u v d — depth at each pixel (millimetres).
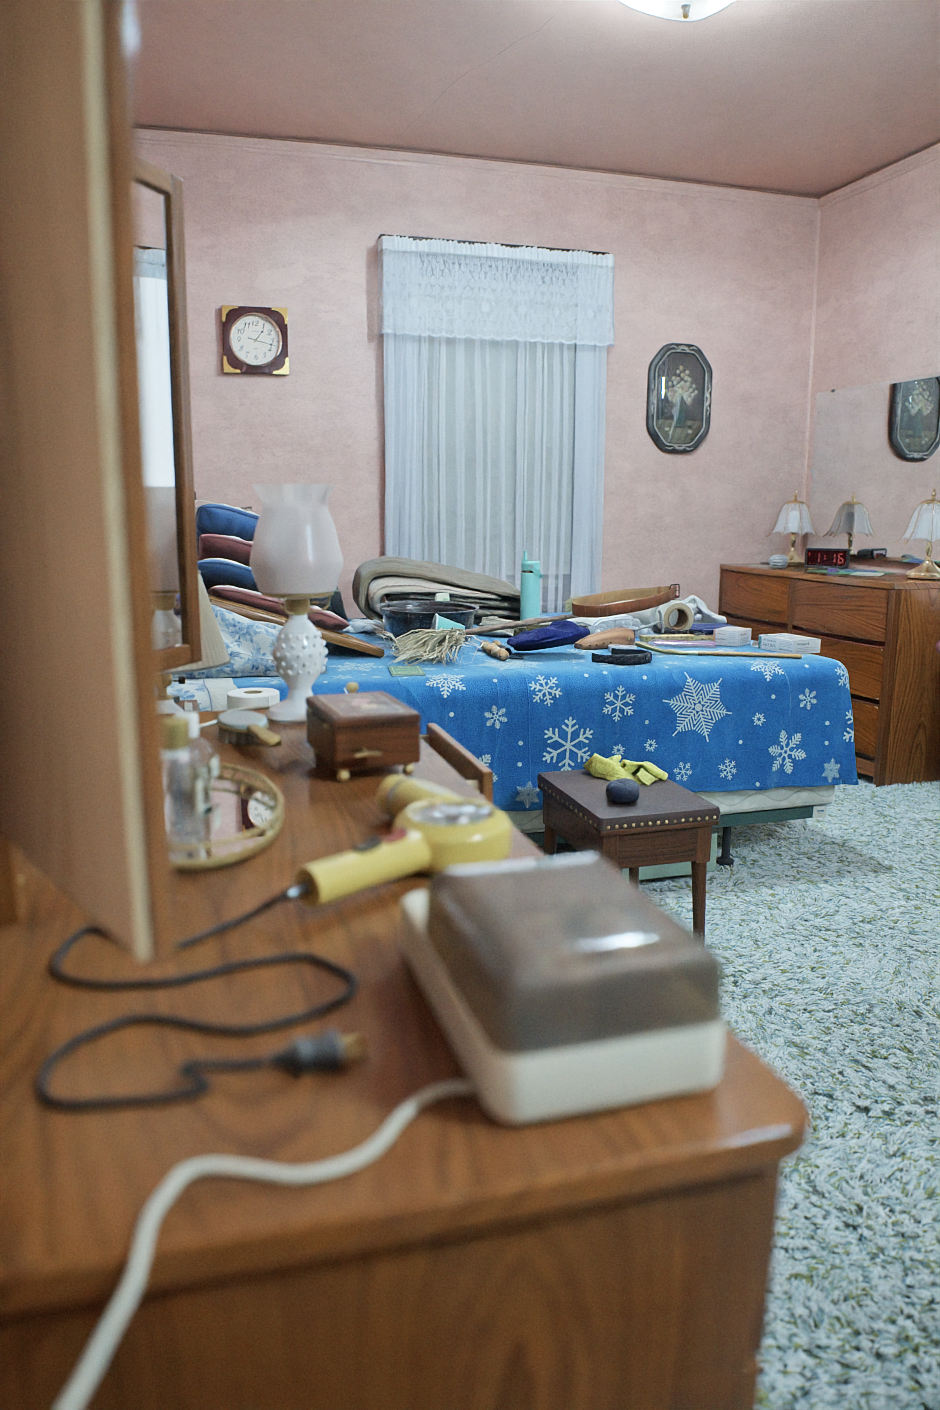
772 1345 1249
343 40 3118
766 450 4861
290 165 4006
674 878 2895
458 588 3750
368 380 4264
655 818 2141
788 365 4806
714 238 4575
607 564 4741
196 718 1110
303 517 1473
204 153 3908
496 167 4222
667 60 3248
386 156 4088
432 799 965
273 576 1478
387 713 1209
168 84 3436
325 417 4245
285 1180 480
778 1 2833
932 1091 1821
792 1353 1237
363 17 2965
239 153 3944
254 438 4180
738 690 2770
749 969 2326
